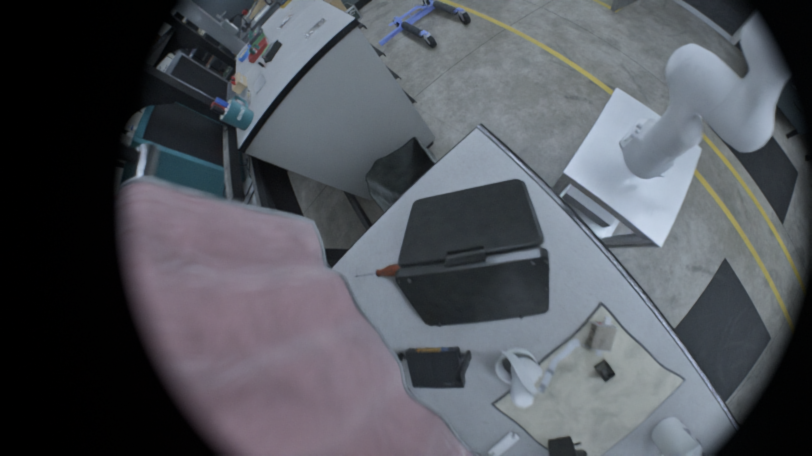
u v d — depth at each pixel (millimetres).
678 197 516
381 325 450
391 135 1061
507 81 1381
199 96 456
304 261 159
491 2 1603
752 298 726
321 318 133
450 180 481
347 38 551
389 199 1146
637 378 310
